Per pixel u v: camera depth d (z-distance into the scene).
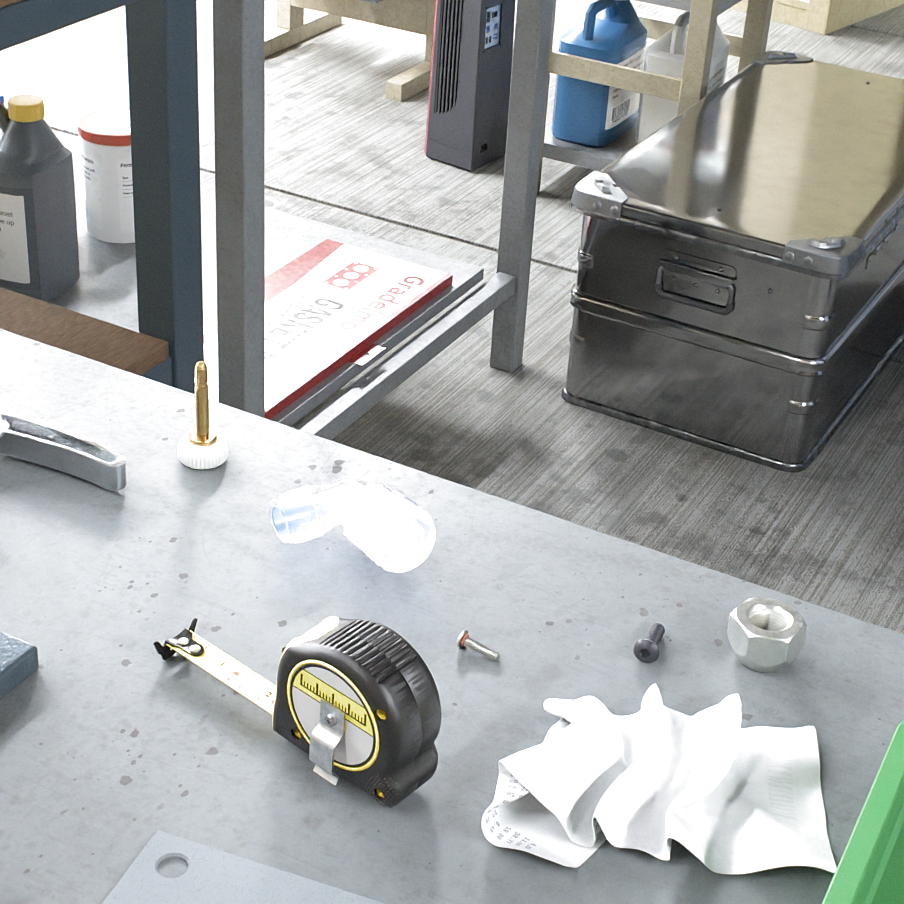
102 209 2.525
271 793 0.613
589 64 3.116
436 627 0.704
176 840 0.588
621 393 2.535
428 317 2.422
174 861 0.582
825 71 2.949
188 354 1.797
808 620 0.722
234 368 1.939
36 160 2.263
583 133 3.238
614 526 2.299
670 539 2.279
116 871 0.576
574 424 2.531
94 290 2.410
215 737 0.637
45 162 2.276
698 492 2.385
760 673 0.689
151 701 0.653
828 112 2.765
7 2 1.363
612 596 0.729
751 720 0.663
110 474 0.769
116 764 0.622
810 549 2.276
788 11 4.349
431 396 2.581
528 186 2.504
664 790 0.625
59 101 3.590
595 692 0.673
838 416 2.566
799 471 2.447
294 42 4.001
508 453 2.448
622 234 2.420
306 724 0.613
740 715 0.631
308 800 0.611
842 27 4.361
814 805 0.622
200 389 0.785
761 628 0.700
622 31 3.202
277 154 3.398
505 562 0.747
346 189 3.262
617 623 0.713
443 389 2.601
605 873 0.588
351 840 0.595
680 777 0.629
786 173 2.521
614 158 3.209
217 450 0.797
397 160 3.406
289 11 3.948
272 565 0.735
